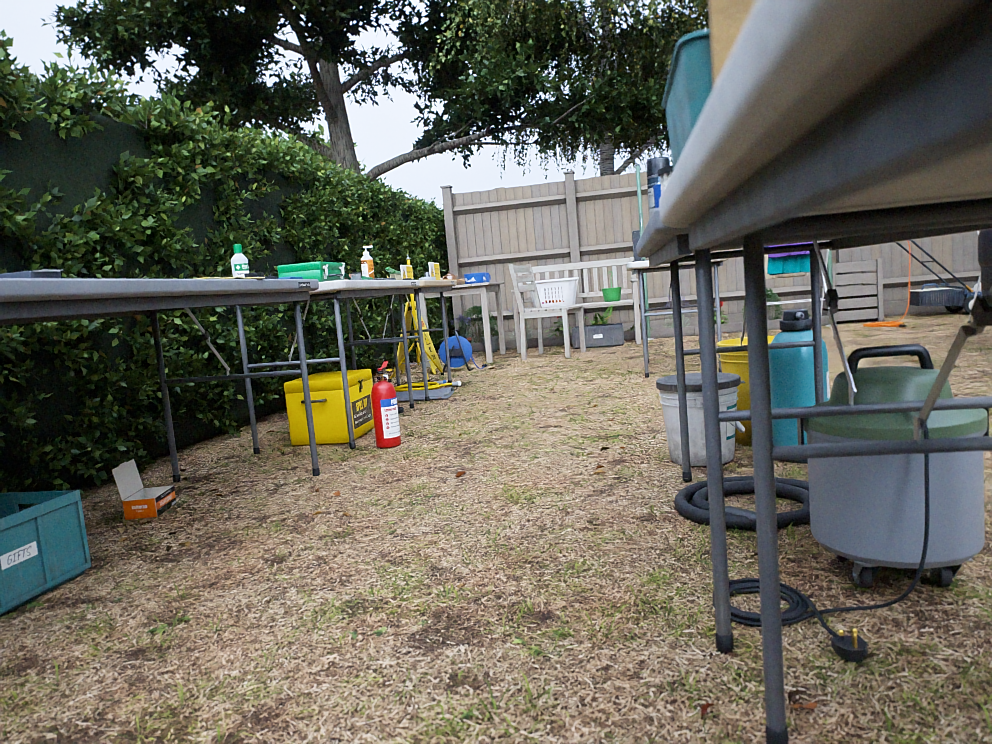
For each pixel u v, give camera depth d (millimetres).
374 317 6063
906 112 228
